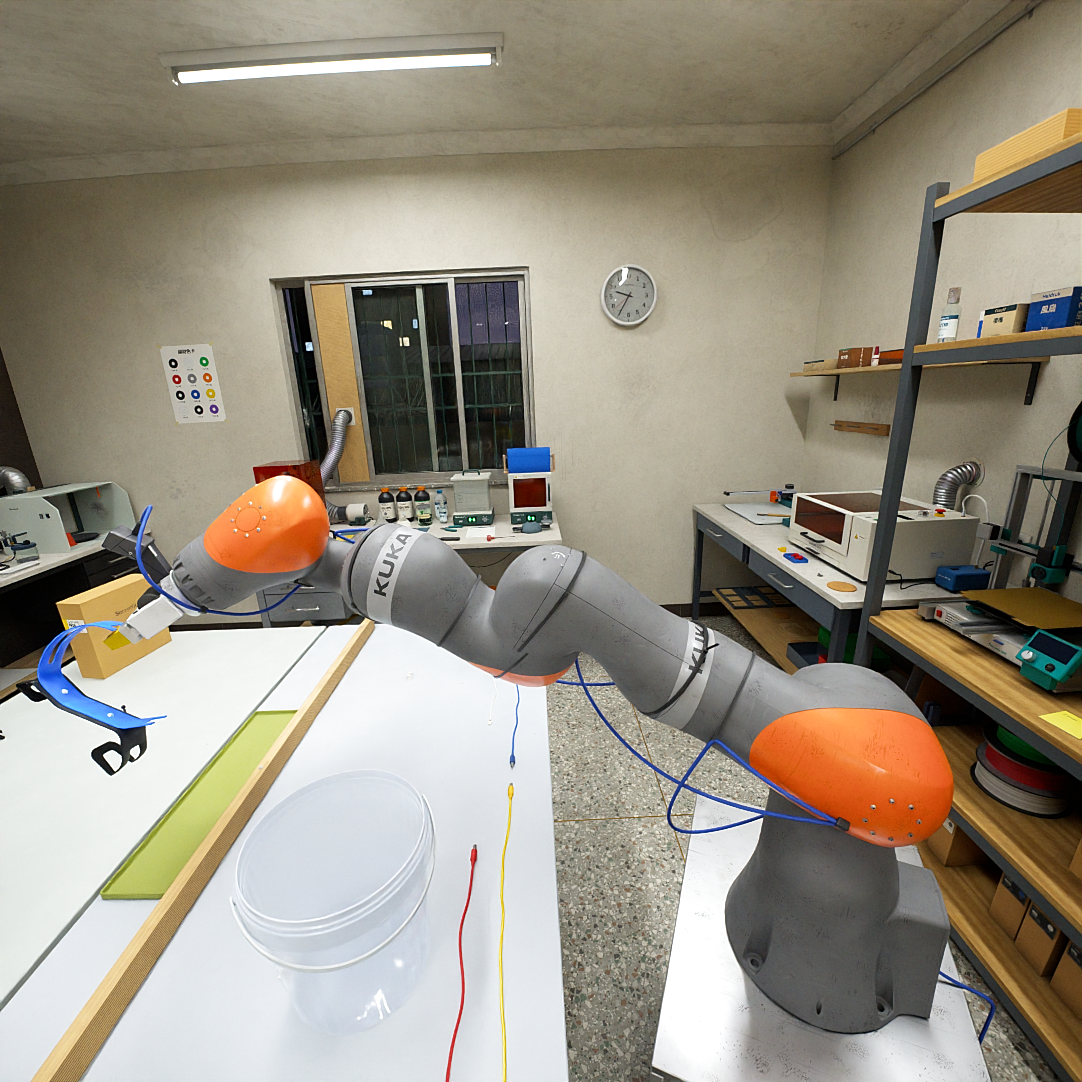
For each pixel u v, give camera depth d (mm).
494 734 965
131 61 1705
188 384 2698
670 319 2650
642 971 1220
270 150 2352
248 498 636
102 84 1814
